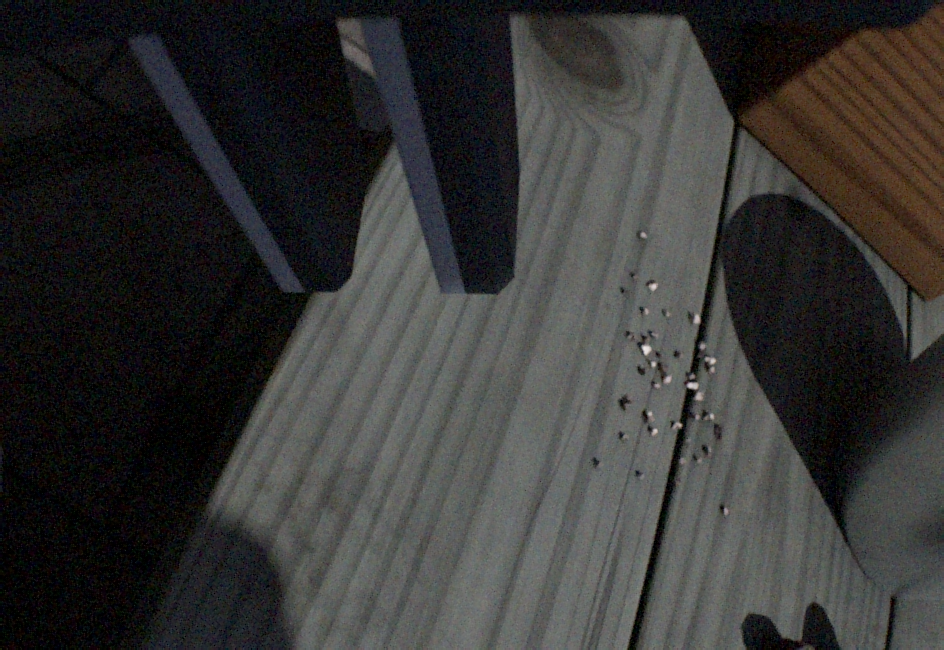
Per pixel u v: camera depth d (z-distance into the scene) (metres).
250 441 0.225
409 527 0.241
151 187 1.084
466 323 0.277
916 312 0.442
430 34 0.072
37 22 0.056
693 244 0.353
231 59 0.077
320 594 0.220
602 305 0.312
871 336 0.406
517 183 0.120
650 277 0.332
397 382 0.256
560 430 0.282
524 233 0.304
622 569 0.275
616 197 0.338
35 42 0.058
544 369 0.287
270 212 0.100
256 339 0.769
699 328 0.342
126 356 0.991
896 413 0.322
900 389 0.328
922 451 0.301
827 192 0.417
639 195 0.346
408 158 0.089
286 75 0.090
